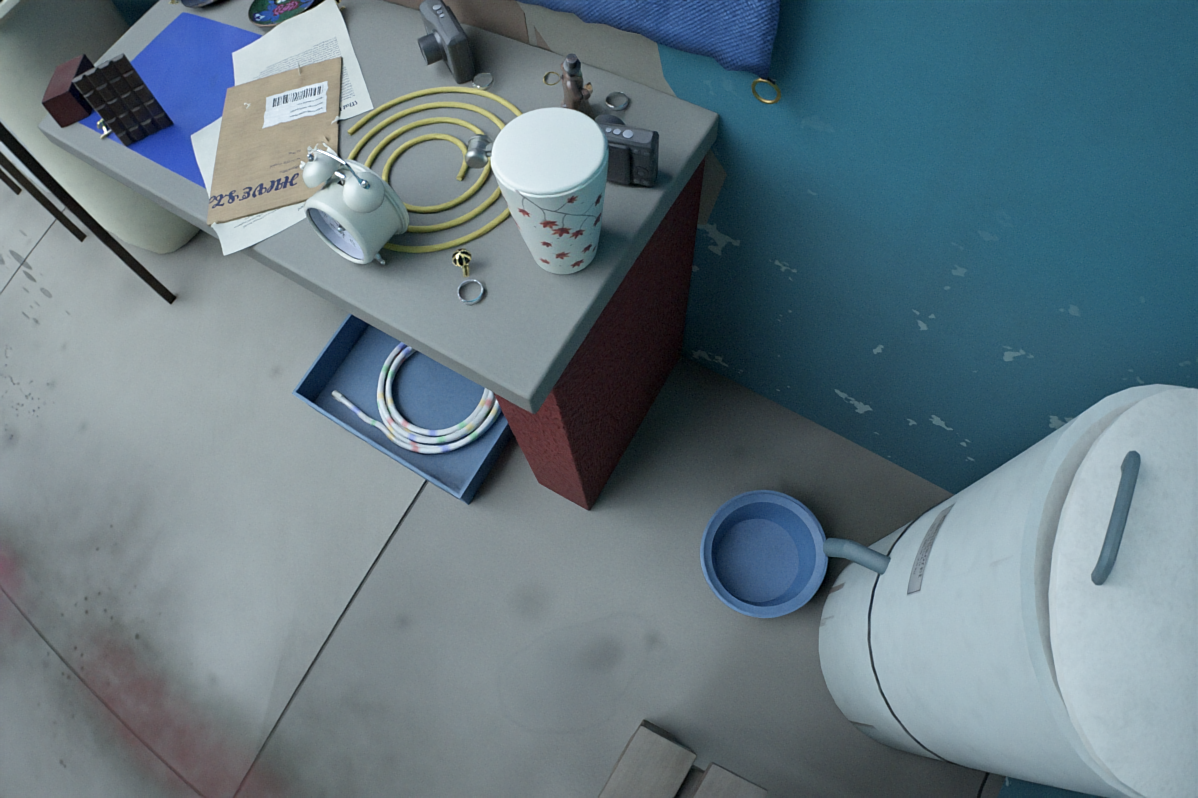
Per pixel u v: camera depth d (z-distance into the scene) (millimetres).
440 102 702
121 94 650
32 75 852
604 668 1067
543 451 934
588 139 510
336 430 1216
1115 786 403
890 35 511
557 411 729
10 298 1353
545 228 541
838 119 620
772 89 631
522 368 595
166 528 1152
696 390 1231
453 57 681
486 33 749
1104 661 417
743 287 962
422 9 691
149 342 1293
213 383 1256
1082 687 417
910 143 597
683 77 676
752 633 1081
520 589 1114
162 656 1068
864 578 884
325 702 1046
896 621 711
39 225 1429
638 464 1186
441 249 637
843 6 510
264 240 652
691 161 683
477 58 733
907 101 559
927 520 762
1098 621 427
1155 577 432
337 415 1225
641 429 1208
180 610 1098
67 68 711
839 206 723
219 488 1179
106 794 971
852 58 551
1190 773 381
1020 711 470
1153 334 605
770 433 1201
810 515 1073
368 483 1180
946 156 586
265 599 1108
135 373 1268
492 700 1050
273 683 1056
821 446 1190
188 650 1073
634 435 1204
